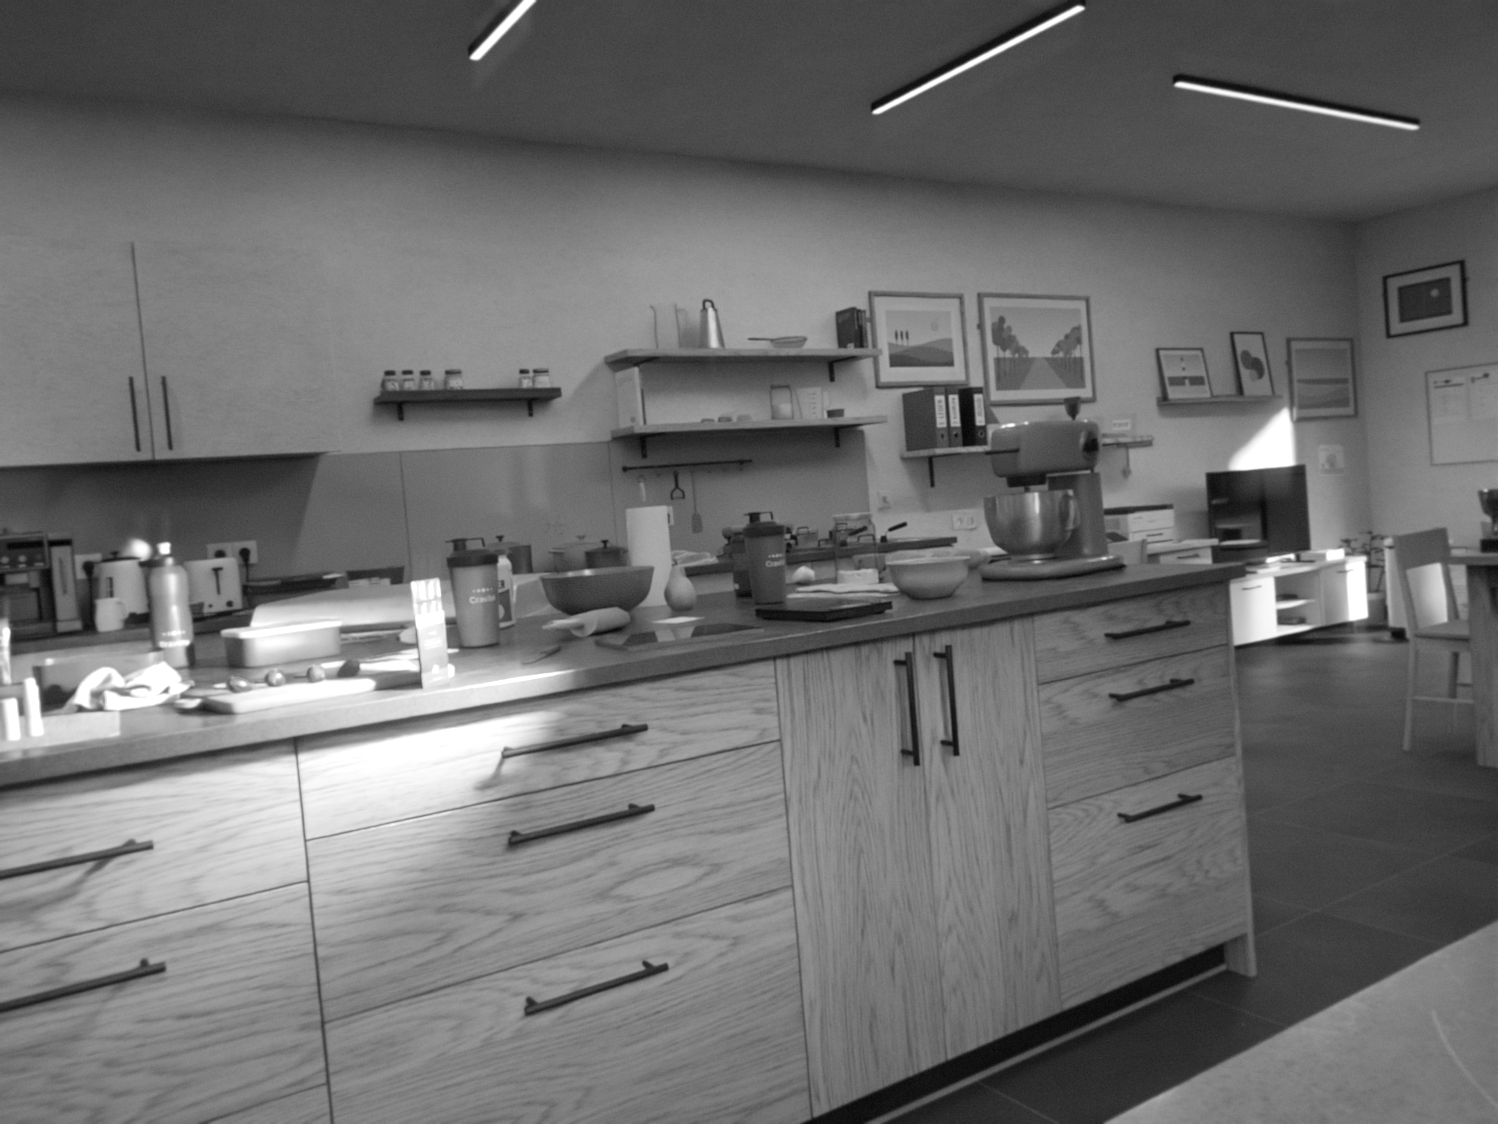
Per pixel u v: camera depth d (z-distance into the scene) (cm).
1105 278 684.9
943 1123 213.9
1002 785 224.3
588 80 433.2
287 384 409.6
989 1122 213.0
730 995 191.5
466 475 478.8
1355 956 270.3
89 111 409.4
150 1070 146.6
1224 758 260.2
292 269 411.0
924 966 213.5
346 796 159.6
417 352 469.5
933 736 215.3
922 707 214.0
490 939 170.1
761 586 255.3
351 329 455.9
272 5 351.4
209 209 429.5
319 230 450.0
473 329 481.9
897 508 599.7
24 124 399.0
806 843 199.9
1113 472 686.4
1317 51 466.9
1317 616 727.7
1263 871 331.0
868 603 216.2
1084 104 509.4
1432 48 474.5
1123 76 477.4
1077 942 234.6
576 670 174.1
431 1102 165.3
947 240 620.1
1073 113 520.8
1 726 148.7
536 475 494.9
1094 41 436.1
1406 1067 42.9
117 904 144.9
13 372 366.5
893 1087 217.6
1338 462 806.9
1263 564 753.4
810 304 572.4
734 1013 191.9
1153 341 706.7
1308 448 789.3
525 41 393.2
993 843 222.9
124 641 361.4
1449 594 466.7
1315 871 327.6
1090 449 272.4
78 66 383.6
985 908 221.6
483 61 407.3
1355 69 492.7
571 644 208.0
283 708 158.3
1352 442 816.9
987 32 418.8
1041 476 265.8
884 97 477.8
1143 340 701.9
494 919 170.5
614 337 515.9
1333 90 518.7
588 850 178.5
